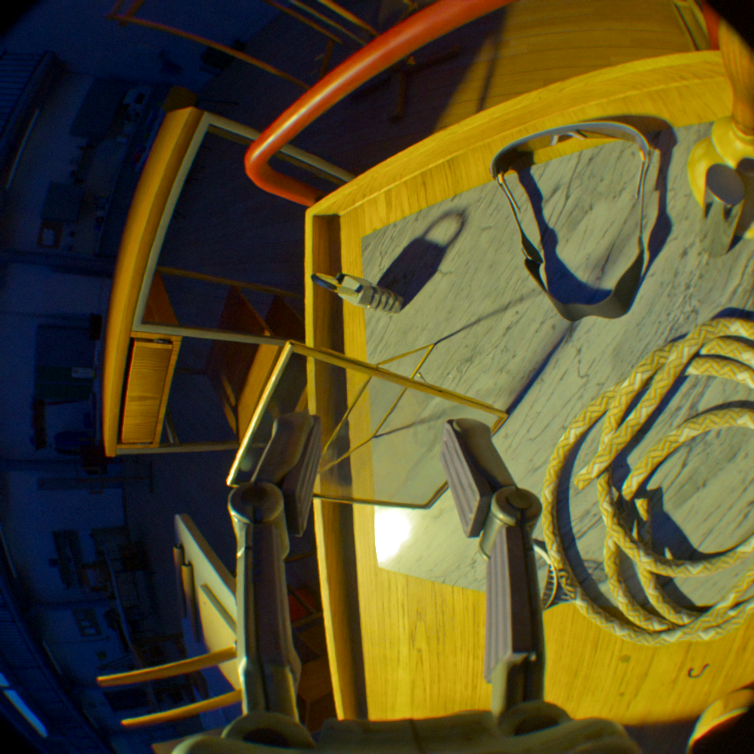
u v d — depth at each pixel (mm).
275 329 1599
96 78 3508
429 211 313
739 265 138
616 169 196
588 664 185
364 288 295
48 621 4791
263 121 2534
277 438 97
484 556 78
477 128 258
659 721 120
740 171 99
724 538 136
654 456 175
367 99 1658
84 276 4505
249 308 1331
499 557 64
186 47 3483
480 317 277
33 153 3455
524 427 249
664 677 137
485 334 274
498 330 266
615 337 205
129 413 958
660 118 163
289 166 2131
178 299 3484
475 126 256
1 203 3177
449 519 286
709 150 119
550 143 226
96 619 5793
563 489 224
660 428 181
